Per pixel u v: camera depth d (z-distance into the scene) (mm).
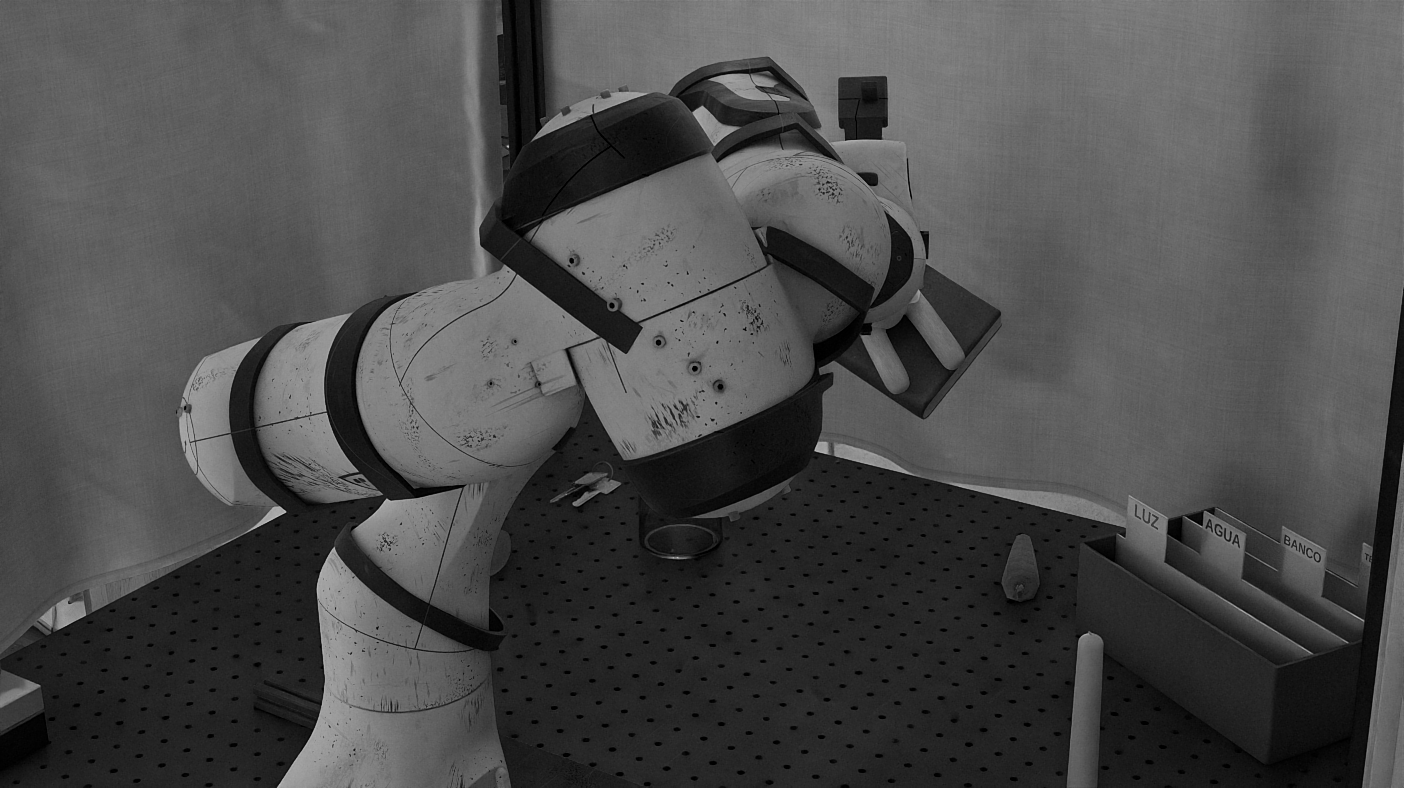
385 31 2047
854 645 1755
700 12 2064
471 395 1034
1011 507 2001
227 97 1872
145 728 1650
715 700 1677
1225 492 1891
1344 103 1735
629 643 1765
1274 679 1545
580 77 2174
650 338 1001
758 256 1034
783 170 1086
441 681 1343
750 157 1163
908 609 1813
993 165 1922
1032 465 2025
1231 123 1775
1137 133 1851
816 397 1049
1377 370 1780
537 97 2172
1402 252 1733
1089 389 1972
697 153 1018
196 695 1697
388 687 1336
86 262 1780
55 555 1838
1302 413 1850
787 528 1966
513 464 1068
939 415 2035
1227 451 1876
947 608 1813
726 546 1933
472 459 1057
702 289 1002
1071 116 1885
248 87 1903
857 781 1562
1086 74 1865
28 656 1762
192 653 1762
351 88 1997
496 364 1035
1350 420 1813
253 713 1669
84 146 1749
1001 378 1998
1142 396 1924
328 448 1208
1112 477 1978
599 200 1000
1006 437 2020
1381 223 1740
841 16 1980
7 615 1772
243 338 1938
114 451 1848
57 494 1825
